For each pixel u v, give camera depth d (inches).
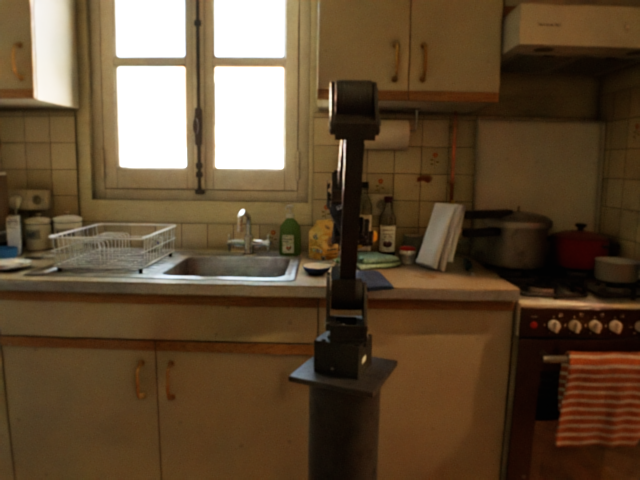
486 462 62.14
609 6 58.38
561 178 77.18
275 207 81.21
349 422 38.64
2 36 65.87
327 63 65.60
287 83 79.37
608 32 58.78
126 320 60.44
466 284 59.89
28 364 61.53
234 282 59.20
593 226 77.87
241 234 81.45
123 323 60.51
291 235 76.19
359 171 34.68
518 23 59.31
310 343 60.75
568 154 76.77
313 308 59.76
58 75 72.80
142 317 60.35
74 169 80.58
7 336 60.93
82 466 63.36
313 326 60.07
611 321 57.77
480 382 60.66
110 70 79.60
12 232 72.34
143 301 59.90
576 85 77.53
